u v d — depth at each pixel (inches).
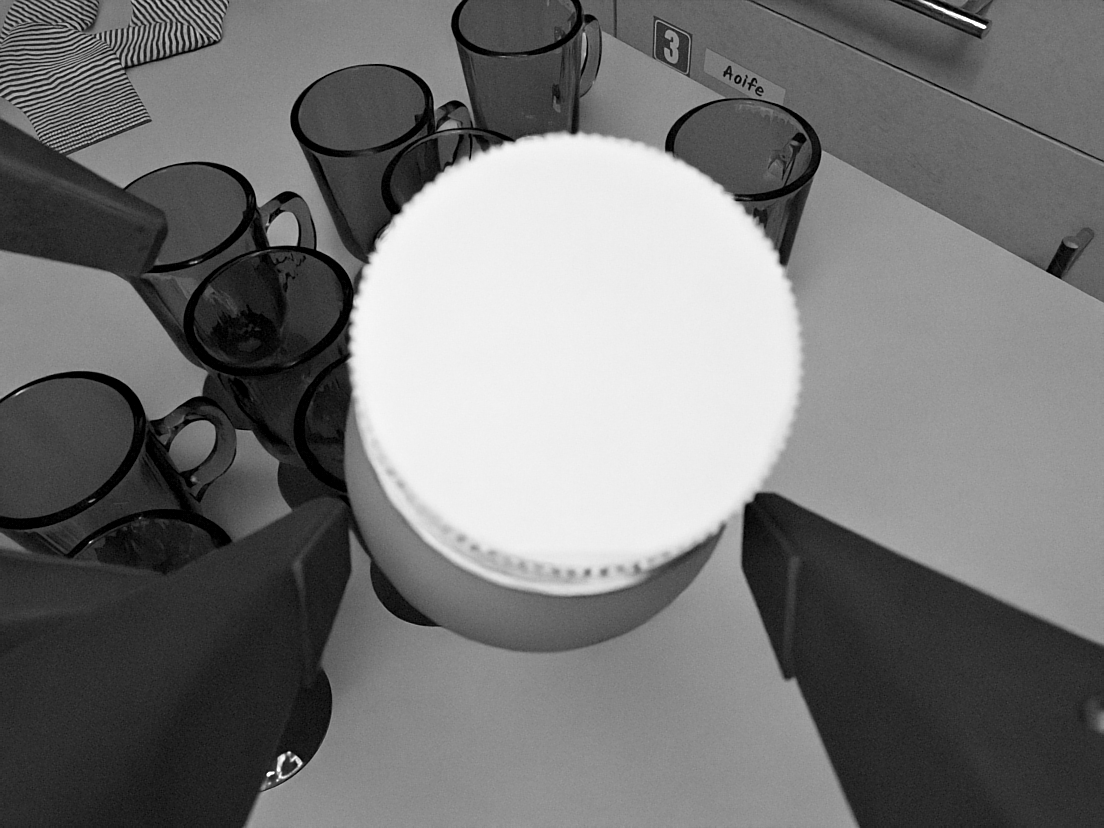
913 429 20.68
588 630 4.75
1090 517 19.25
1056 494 19.59
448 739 17.42
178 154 27.40
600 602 4.33
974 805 2.52
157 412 22.10
